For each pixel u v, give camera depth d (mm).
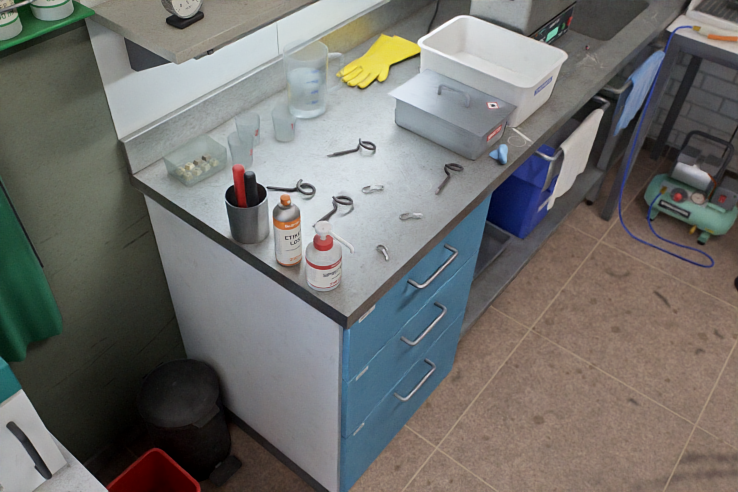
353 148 1575
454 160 1557
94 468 1895
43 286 1385
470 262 1686
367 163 1535
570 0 1915
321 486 1846
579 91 1800
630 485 1948
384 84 1785
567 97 1776
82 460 1849
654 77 2171
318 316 1284
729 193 2523
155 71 1409
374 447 1787
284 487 1901
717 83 2793
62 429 1719
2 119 1189
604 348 2303
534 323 2371
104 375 1752
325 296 1241
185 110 1506
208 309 1629
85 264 1513
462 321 1902
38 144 1271
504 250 2345
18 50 1153
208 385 1745
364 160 1543
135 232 1592
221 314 1593
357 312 1234
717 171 2545
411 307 1483
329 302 1231
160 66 1413
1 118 1187
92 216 1462
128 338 1758
